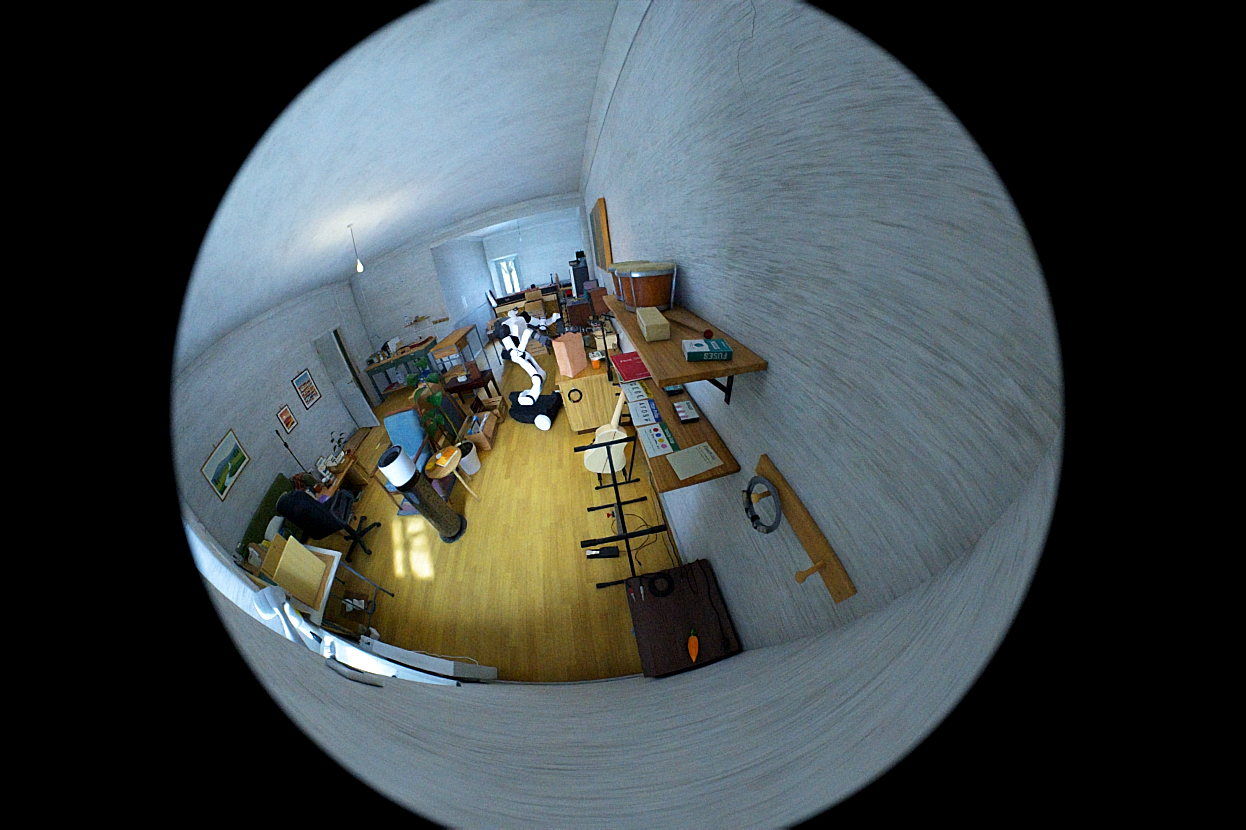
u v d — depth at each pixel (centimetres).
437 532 188.3
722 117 30.1
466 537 185.5
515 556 172.0
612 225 182.4
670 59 27.5
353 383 301.5
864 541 26.1
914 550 16.1
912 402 18.2
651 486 211.4
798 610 41.2
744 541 70.5
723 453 74.5
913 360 17.2
